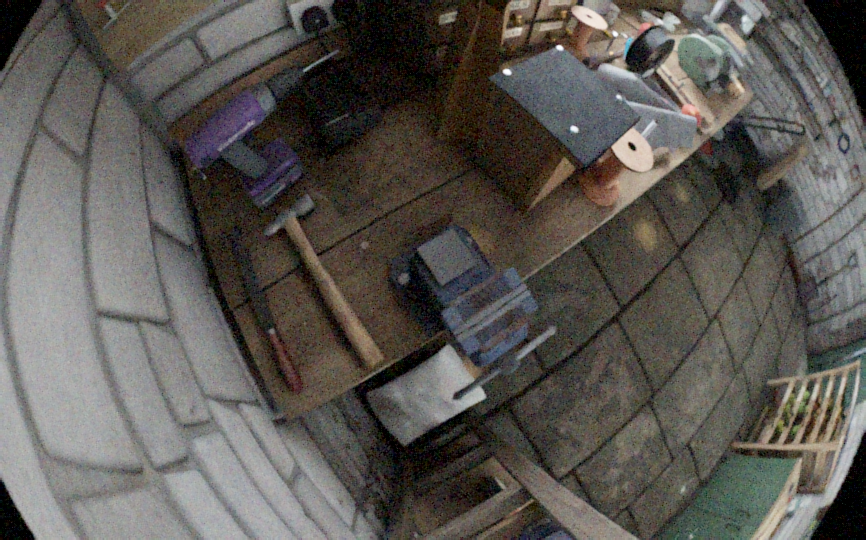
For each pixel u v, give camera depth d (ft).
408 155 2.070
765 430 3.972
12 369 0.209
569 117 1.298
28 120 0.297
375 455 3.344
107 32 0.718
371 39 2.249
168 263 1.427
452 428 4.134
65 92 0.561
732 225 5.350
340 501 1.773
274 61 1.935
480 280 1.518
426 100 2.185
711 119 2.402
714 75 2.023
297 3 1.534
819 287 4.155
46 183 0.498
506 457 2.249
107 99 1.017
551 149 1.409
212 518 0.723
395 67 2.266
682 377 4.555
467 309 1.393
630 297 4.881
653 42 1.883
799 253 4.993
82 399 0.472
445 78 1.954
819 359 3.801
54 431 0.292
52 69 0.370
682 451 4.221
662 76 2.382
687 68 2.302
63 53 0.421
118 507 0.373
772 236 5.406
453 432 4.070
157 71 1.353
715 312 4.854
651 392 4.515
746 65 4.106
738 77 2.740
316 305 1.840
